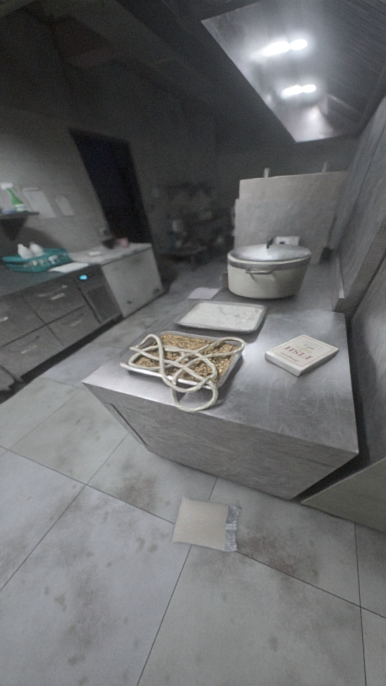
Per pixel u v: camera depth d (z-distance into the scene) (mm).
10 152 1911
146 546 937
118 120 2731
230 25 1071
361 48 1376
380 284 725
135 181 3265
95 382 674
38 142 2069
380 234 721
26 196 2091
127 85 2719
